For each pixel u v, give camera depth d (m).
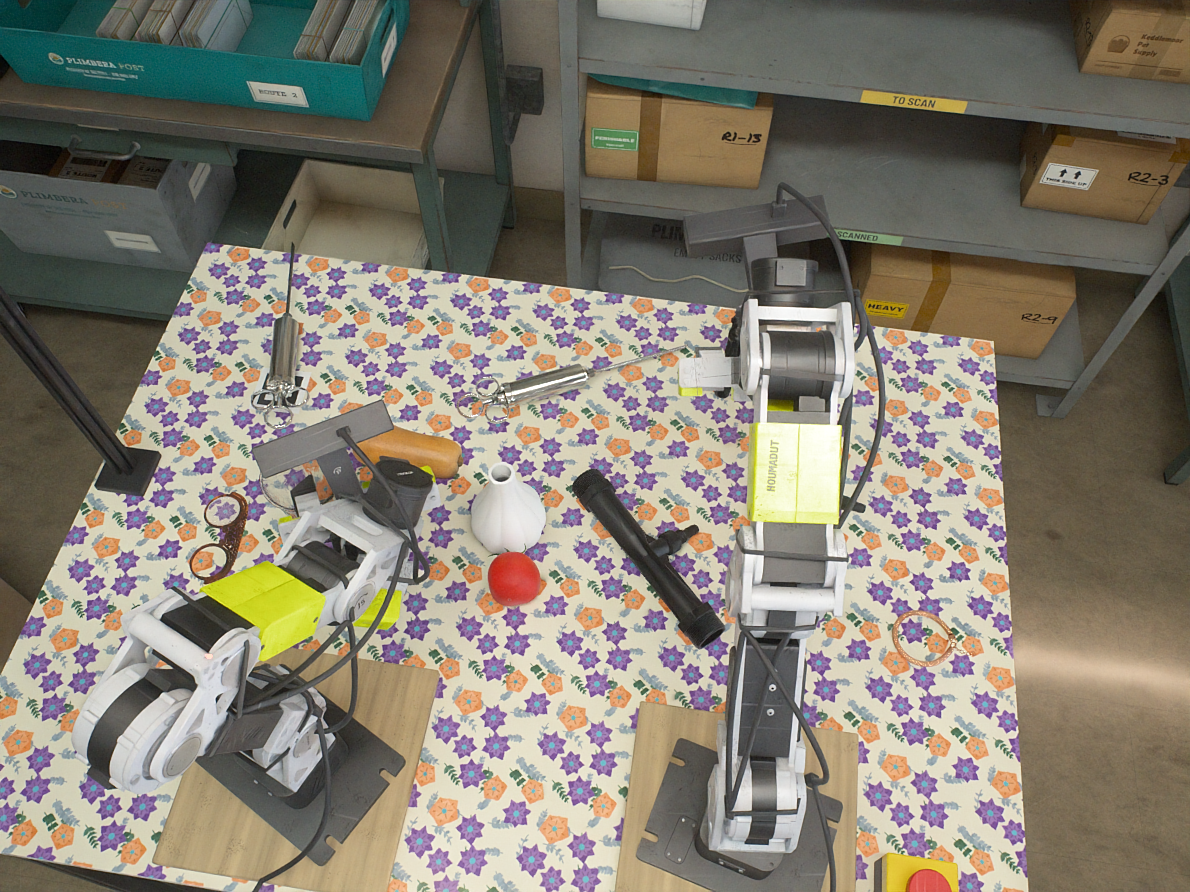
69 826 1.017
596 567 1.175
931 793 1.047
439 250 1.904
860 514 1.217
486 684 1.100
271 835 1.002
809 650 1.126
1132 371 2.387
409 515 0.932
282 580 0.835
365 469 1.239
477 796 1.039
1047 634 2.040
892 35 1.709
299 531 0.884
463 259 2.327
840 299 2.308
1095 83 1.652
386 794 1.024
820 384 0.763
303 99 1.638
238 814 1.012
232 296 1.378
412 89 1.708
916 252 2.094
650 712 1.073
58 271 2.290
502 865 1.004
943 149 2.025
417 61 1.746
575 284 2.155
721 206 1.933
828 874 0.991
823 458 0.766
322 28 1.611
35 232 2.236
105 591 1.150
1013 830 1.029
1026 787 1.881
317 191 2.392
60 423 2.266
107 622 1.131
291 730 0.889
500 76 1.984
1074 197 1.901
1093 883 1.796
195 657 0.711
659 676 1.108
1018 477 2.231
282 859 0.991
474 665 1.111
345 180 2.349
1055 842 1.831
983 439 1.275
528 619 1.140
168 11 1.626
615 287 2.229
